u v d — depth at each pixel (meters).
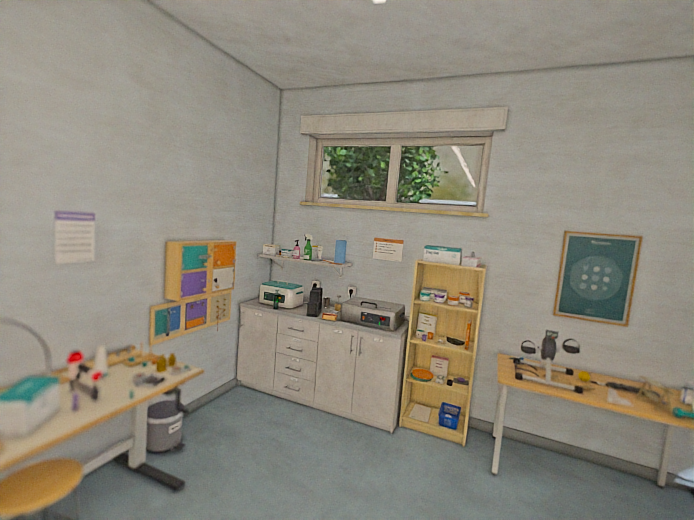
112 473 2.398
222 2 2.337
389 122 3.365
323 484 2.437
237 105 3.265
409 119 3.291
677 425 2.209
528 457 2.924
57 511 2.088
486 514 2.304
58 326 2.121
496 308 3.150
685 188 2.614
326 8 2.301
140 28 2.371
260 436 2.899
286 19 2.469
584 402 2.387
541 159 2.947
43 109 1.938
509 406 3.161
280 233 3.968
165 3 2.411
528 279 3.038
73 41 2.032
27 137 1.888
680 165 2.616
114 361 2.279
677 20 2.171
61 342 2.146
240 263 3.549
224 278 3.145
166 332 2.793
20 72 1.836
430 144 3.456
